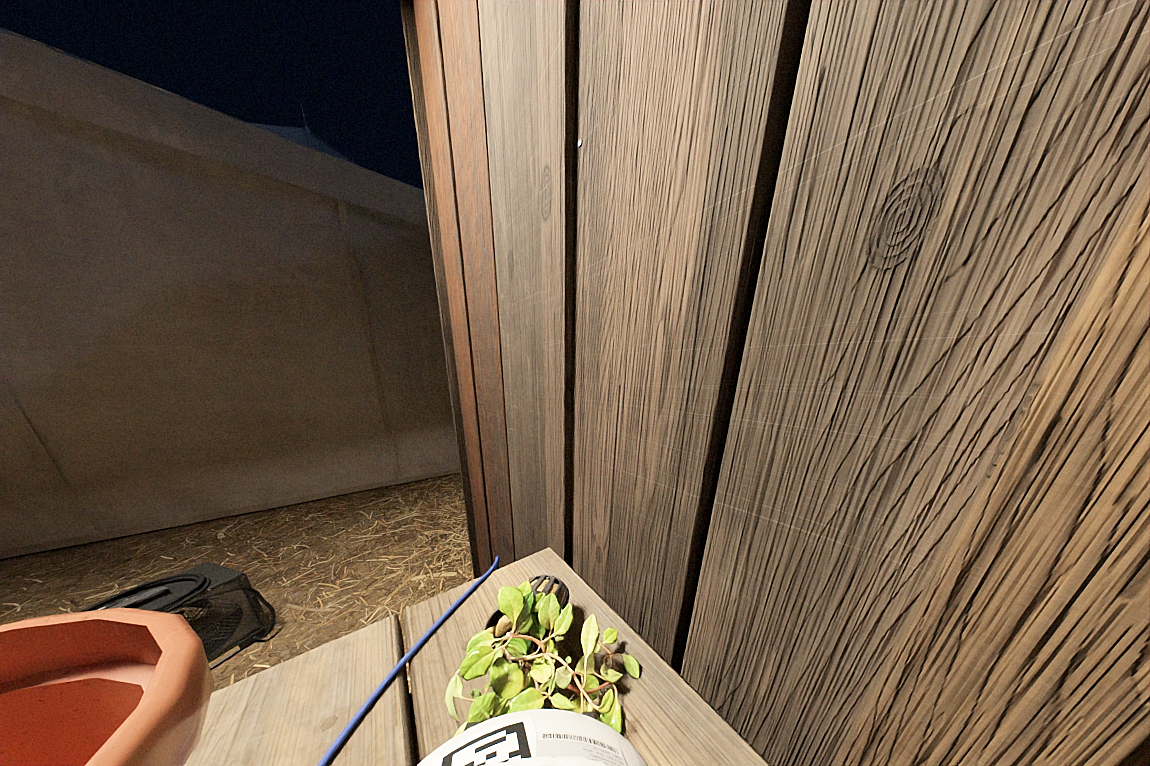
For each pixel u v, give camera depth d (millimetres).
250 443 1388
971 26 81
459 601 235
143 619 101
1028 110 77
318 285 1395
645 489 220
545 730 70
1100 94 69
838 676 136
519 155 287
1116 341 68
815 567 136
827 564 132
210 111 1073
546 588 207
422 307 1683
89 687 102
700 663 205
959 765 102
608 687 175
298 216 1298
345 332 1503
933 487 102
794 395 131
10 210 917
